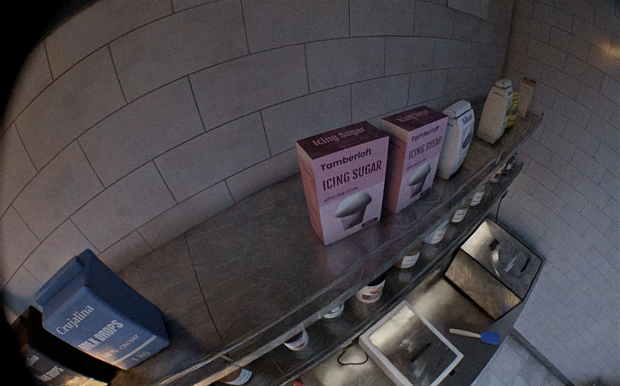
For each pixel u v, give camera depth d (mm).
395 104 568
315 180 272
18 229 116
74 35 93
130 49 173
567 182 836
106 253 290
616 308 654
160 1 158
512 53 773
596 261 776
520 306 931
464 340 866
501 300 823
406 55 485
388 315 850
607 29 291
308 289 317
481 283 894
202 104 298
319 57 371
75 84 136
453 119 384
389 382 778
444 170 458
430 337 765
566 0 374
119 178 259
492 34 641
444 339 761
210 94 297
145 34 176
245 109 351
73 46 102
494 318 896
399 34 433
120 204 279
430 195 440
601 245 732
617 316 643
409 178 365
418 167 363
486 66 745
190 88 270
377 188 341
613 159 558
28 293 142
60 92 121
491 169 499
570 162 782
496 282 816
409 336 777
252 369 465
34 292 158
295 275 333
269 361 489
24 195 119
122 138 235
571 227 889
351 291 323
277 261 350
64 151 166
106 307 149
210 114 316
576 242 880
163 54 212
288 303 302
